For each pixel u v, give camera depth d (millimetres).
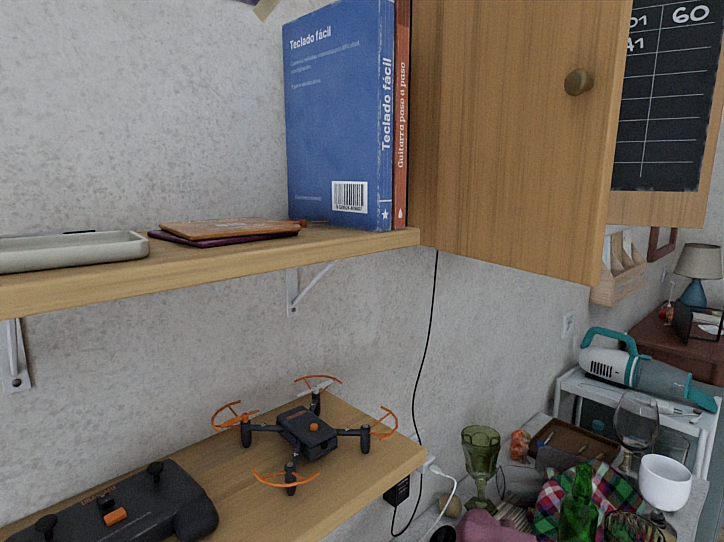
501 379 1112
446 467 982
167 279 293
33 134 379
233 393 561
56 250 270
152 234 403
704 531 1312
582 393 1281
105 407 455
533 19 483
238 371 561
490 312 1016
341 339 684
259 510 424
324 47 461
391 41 414
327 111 472
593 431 1520
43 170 388
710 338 1804
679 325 1812
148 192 452
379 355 756
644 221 977
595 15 422
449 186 633
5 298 234
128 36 418
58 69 384
